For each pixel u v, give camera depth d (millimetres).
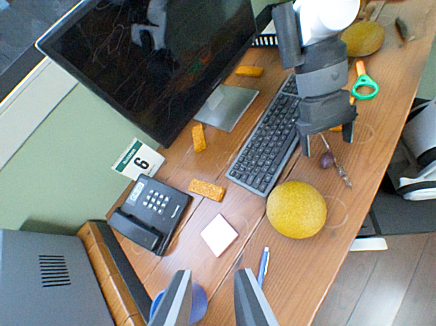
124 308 384
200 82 492
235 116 585
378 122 395
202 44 445
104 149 576
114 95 344
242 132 552
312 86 288
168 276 429
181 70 432
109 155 597
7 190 422
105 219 681
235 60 561
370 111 415
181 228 480
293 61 276
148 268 462
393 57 456
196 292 354
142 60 355
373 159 364
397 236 798
